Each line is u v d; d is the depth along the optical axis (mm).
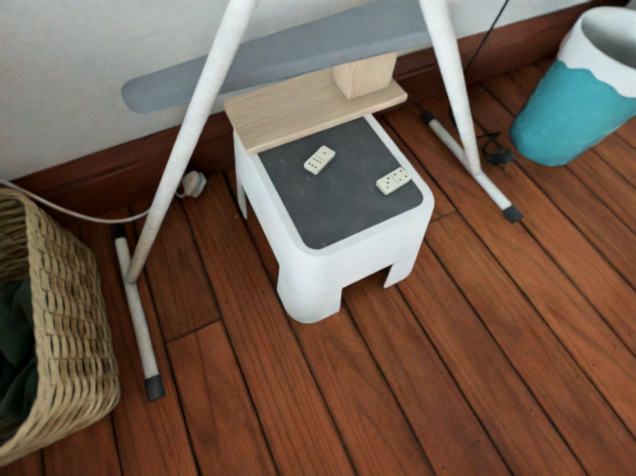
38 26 364
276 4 467
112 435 474
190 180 644
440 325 557
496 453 470
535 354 536
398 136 766
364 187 423
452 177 707
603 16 583
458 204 674
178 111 546
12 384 452
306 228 393
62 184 543
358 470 459
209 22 447
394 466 461
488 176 711
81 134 501
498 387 512
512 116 801
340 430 482
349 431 481
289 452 468
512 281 597
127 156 563
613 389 511
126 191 626
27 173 513
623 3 853
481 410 497
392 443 475
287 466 460
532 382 516
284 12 483
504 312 569
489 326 557
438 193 686
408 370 522
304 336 545
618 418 496
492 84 856
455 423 487
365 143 458
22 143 469
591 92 551
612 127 597
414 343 542
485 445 474
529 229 650
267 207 420
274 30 500
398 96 486
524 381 518
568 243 636
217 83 305
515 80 868
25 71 395
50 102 440
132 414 487
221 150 650
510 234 643
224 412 490
